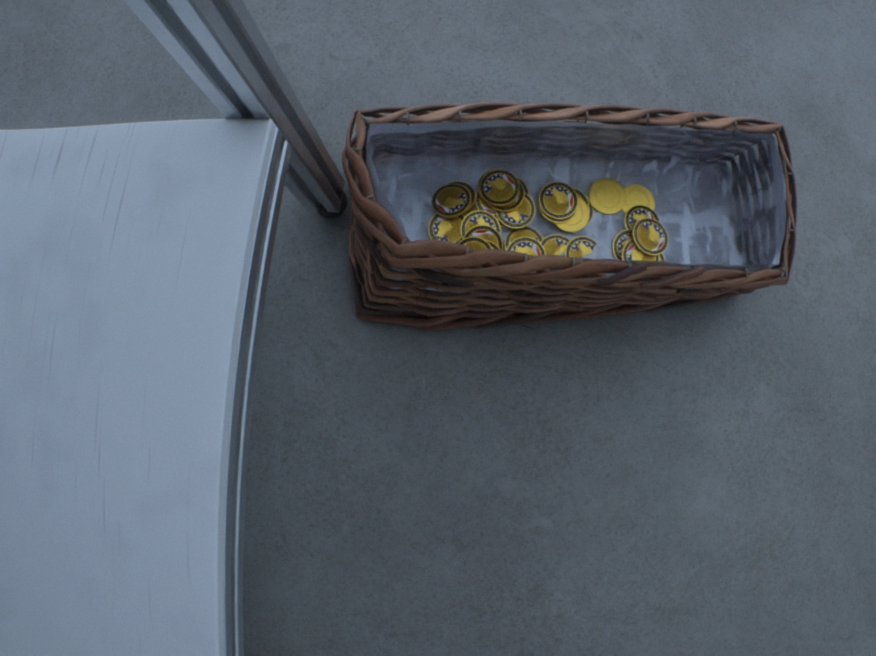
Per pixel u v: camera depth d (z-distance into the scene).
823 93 0.563
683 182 0.526
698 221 0.519
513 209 0.509
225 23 0.224
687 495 0.511
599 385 0.524
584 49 0.565
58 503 0.285
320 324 0.531
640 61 0.564
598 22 0.570
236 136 0.310
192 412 0.292
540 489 0.513
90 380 0.294
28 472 0.287
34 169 0.310
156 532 0.283
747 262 0.488
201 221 0.304
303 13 0.573
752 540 0.504
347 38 0.567
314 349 0.529
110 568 0.280
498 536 0.508
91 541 0.282
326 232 0.541
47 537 0.282
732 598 0.496
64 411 0.291
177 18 0.211
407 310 0.508
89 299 0.299
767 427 0.518
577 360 0.527
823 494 0.508
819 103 0.561
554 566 0.504
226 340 0.296
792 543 0.502
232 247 0.302
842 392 0.521
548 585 0.502
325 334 0.530
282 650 0.493
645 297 0.458
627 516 0.509
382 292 0.469
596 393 0.523
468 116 0.408
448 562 0.505
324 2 0.574
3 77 0.572
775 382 0.523
